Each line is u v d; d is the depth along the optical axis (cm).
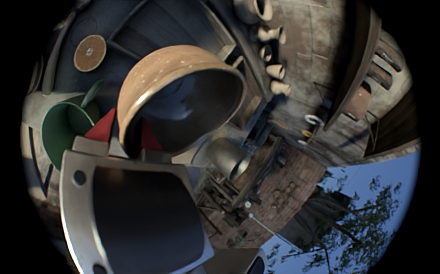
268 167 223.0
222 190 230.4
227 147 46.7
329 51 25.2
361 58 8.5
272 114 142.0
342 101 23.6
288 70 54.7
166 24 16.5
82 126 14.1
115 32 9.0
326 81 40.6
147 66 5.2
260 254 6.3
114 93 17.9
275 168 247.1
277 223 206.6
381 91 13.8
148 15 12.6
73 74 8.2
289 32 30.9
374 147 23.5
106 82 15.4
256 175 201.2
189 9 16.8
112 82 16.4
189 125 16.4
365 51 6.1
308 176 203.1
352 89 16.9
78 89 10.7
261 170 197.9
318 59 33.1
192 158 46.4
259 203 210.5
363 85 17.4
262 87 54.7
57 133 6.7
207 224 293.4
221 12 20.9
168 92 13.5
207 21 21.1
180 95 14.8
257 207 224.1
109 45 10.0
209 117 16.0
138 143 7.4
